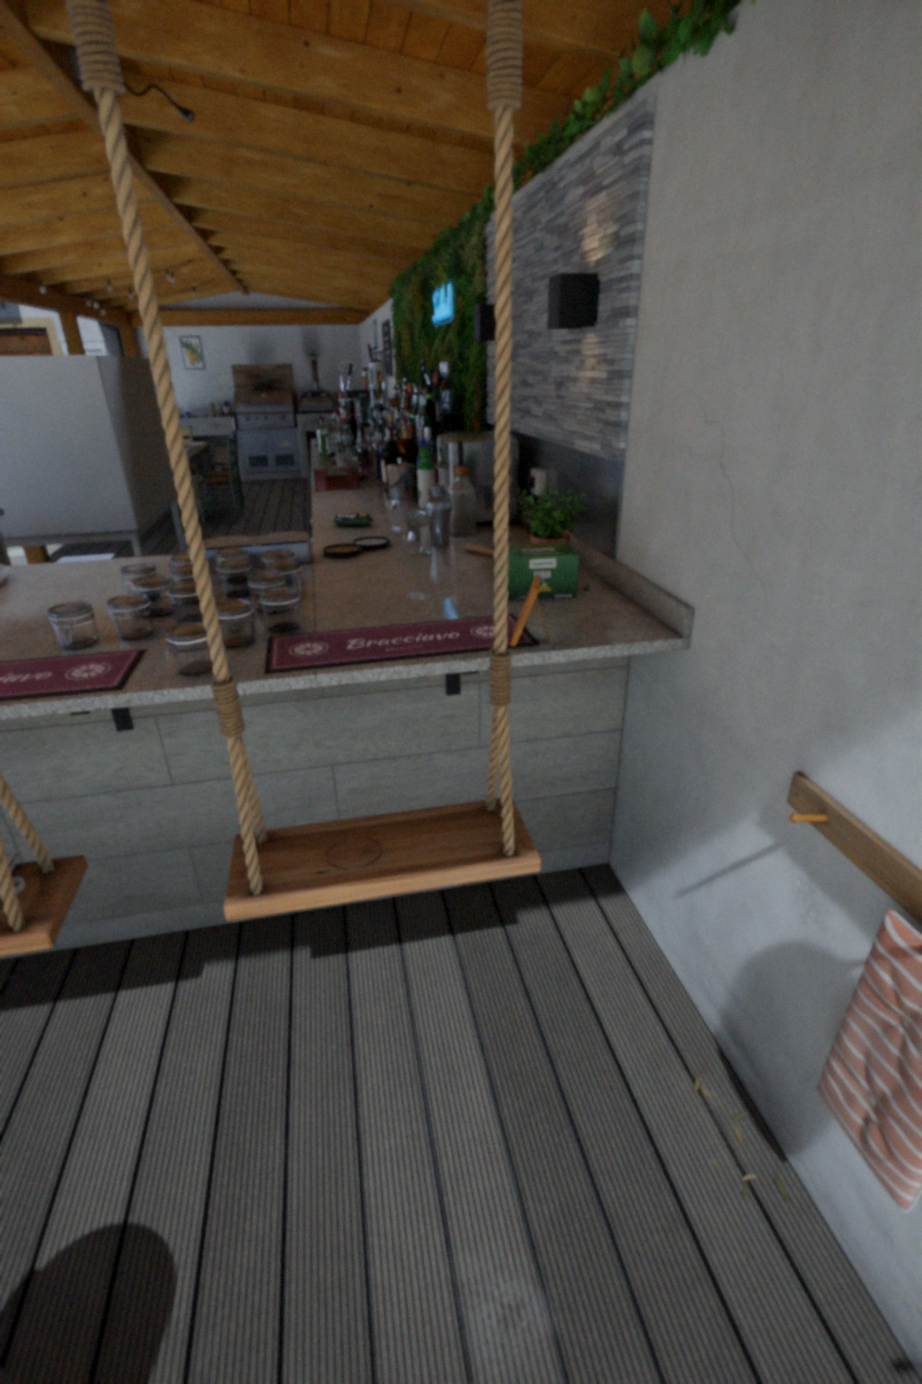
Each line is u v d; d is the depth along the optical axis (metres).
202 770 1.793
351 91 2.305
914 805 0.992
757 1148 1.428
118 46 2.142
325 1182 1.385
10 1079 1.601
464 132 2.445
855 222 0.983
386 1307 1.199
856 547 1.047
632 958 1.890
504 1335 1.161
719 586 1.431
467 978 1.838
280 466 10.138
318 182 3.681
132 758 1.738
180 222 4.810
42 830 1.776
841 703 1.116
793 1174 1.381
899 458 0.952
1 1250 1.289
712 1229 1.297
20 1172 1.414
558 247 2.041
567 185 1.927
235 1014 1.751
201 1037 1.693
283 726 1.784
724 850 1.526
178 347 9.779
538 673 1.870
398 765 1.911
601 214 1.733
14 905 1.187
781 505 1.209
